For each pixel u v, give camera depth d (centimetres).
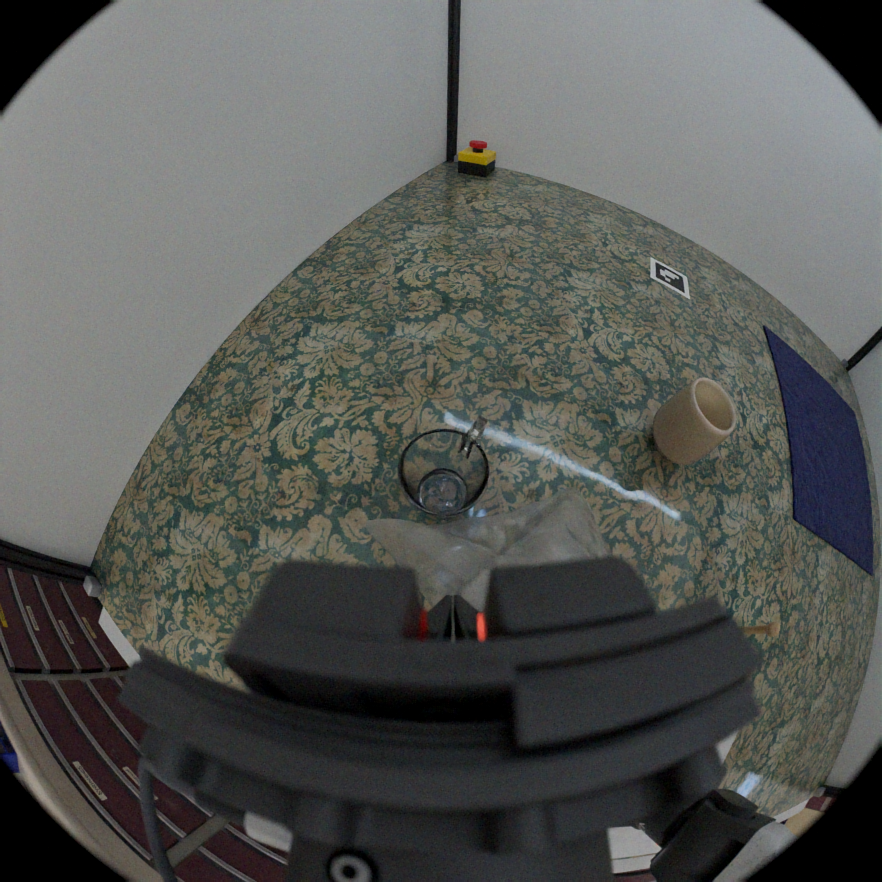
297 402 31.7
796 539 23.3
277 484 27.9
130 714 38.2
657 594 23.1
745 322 40.2
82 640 45.8
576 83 34.8
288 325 36.7
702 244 51.0
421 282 39.6
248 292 36.2
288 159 29.2
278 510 26.9
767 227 35.8
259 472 28.4
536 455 29.2
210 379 33.4
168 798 21.2
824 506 24.2
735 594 21.9
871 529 20.3
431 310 37.2
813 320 41.3
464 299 38.1
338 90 26.9
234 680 19.7
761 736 12.4
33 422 13.6
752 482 27.2
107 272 16.9
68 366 16.4
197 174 20.1
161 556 24.2
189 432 30.3
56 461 17.0
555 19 22.1
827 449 28.3
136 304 21.8
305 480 28.2
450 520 26.7
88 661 41.2
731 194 36.5
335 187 39.7
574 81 34.5
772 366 35.8
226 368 34.0
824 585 19.5
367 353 34.3
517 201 51.9
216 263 29.2
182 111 13.3
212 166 21.0
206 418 31.1
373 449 29.5
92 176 9.9
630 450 29.3
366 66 26.7
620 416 31.0
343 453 29.3
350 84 27.5
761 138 20.9
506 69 37.4
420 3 20.6
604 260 43.6
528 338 35.3
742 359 35.8
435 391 32.2
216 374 33.7
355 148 37.8
